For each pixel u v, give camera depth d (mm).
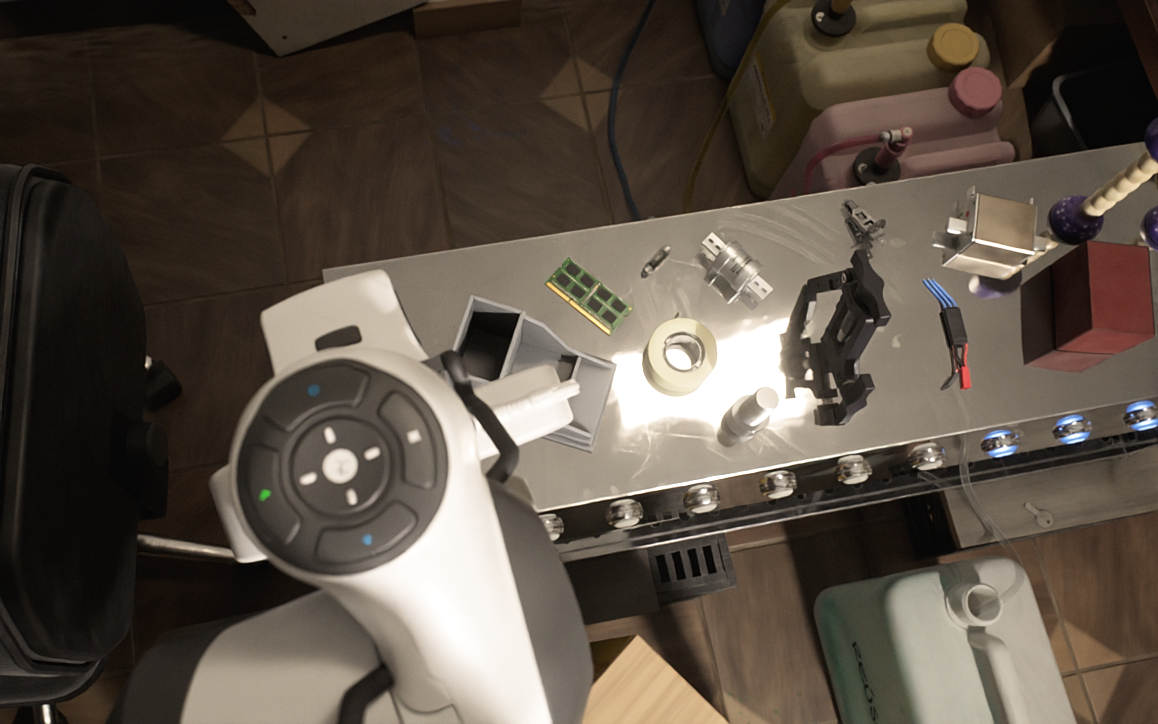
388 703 349
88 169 1792
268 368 1708
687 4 1979
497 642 350
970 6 2022
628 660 880
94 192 1780
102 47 1864
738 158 1887
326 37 1852
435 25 1885
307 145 1835
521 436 533
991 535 1396
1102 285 796
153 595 1589
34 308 775
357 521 321
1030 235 829
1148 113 1952
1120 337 796
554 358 789
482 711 351
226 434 1671
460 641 344
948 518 1411
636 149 1878
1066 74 1834
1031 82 1955
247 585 1603
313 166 1824
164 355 1703
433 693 346
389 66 1894
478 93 1890
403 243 1792
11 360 762
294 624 373
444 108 1876
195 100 1846
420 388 338
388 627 335
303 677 355
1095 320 787
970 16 2015
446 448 332
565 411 548
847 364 774
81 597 879
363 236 1790
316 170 1822
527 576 369
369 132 1851
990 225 830
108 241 996
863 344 755
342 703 328
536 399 517
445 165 1842
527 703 355
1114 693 1645
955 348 823
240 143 1827
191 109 1840
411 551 324
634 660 880
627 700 870
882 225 842
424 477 326
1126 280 798
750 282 814
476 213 1818
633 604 1336
